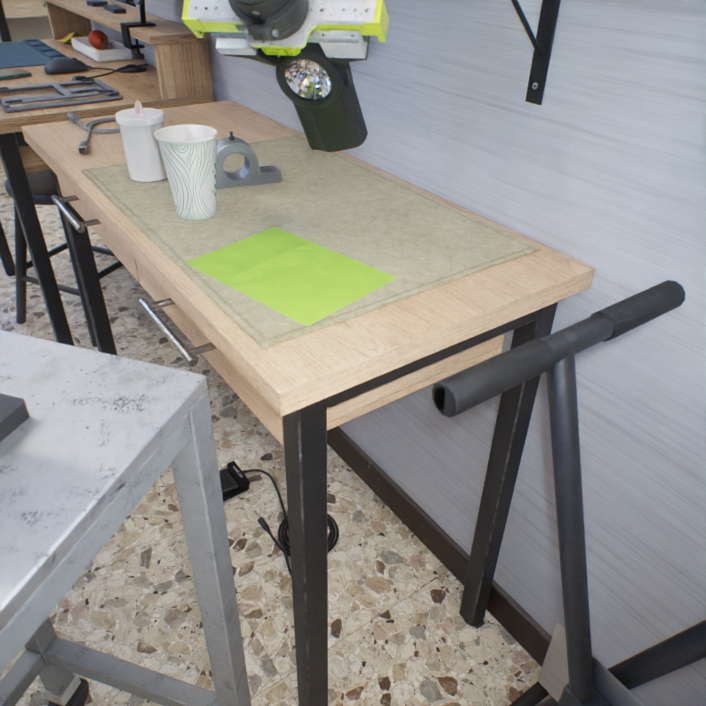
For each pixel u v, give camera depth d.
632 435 0.809
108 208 0.895
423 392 1.172
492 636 1.163
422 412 1.197
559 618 1.052
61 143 1.139
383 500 1.422
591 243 0.768
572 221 0.781
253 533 1.345
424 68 0.907
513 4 0.680
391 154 1.030
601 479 0.877
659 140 0.661
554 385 0.545
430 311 0.678
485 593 1.128
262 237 0.818
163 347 1.917
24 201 1.373
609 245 0.749
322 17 0.551
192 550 0.642
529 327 0.805
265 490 1.447
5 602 0.362
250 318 0.654
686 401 0.731
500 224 0.877
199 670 1.101
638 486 0.827
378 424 1.354
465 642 1.153
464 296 0.706
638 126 0.675
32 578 0.379
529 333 0.808
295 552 0.756
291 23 0.534
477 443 1.085
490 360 0.499
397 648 1.140
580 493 0.580
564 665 0.702
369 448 1.424
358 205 0.918
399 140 1.002
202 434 0.558
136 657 1.118
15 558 0.385
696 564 0.792
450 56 0.860
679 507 0.785
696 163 0.638
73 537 0.409
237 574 1.261
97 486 0.435
